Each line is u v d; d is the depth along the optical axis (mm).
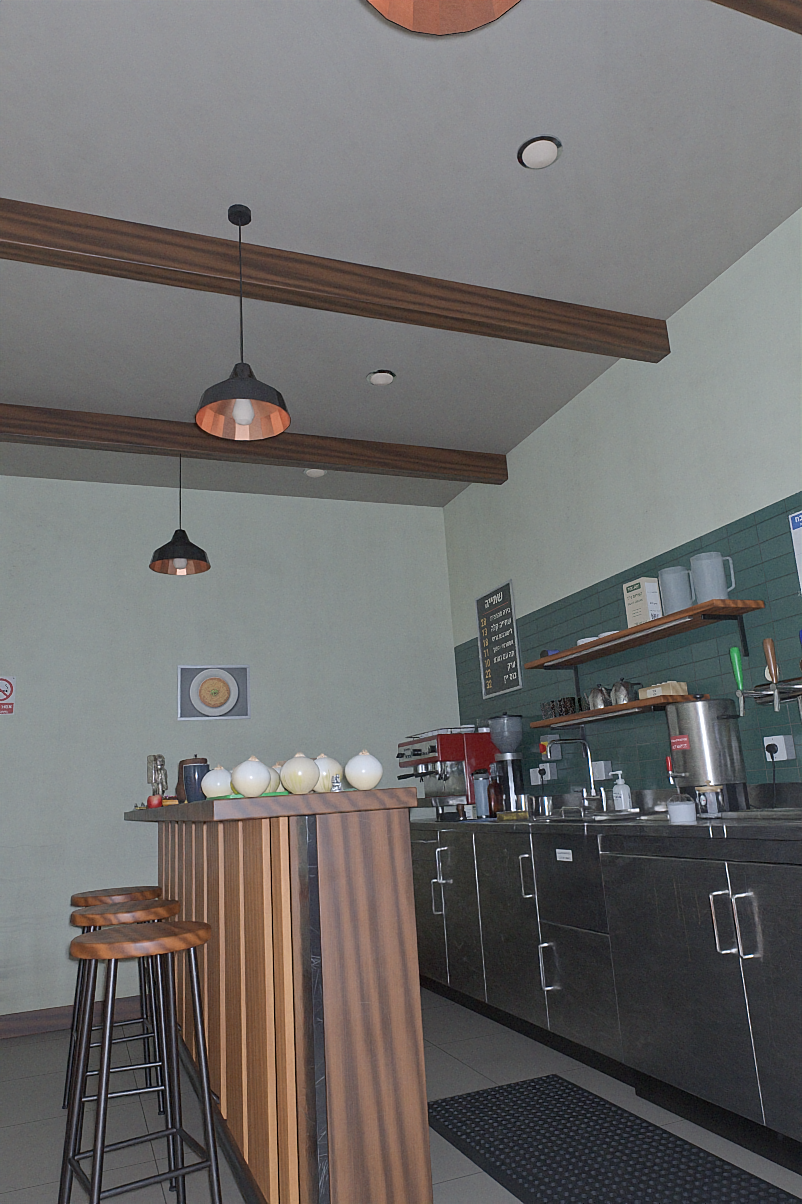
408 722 5369
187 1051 2799
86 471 4844
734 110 2532
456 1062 3311
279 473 5063
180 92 2337
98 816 4565
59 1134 2835
